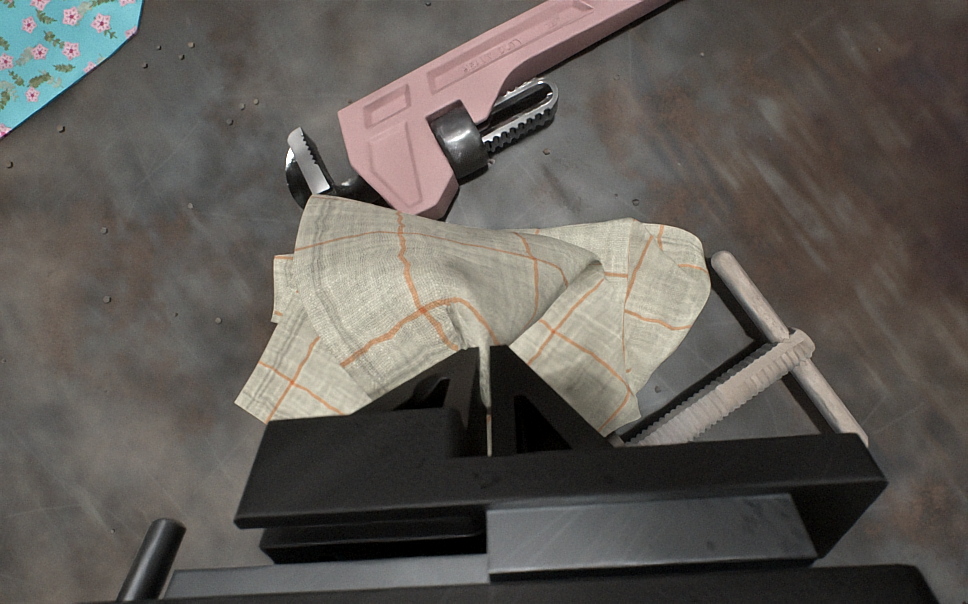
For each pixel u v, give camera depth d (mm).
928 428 245
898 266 247
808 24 252
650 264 236
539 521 69
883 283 247
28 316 268
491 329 132
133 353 264
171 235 265
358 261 151
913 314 246
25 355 267
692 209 252
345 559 82
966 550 243
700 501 68
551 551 66
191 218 265
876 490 67
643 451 71
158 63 267
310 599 62
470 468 73
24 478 266
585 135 256
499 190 257
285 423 82
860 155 249
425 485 71
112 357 265
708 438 250
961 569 243
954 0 249
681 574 60
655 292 235
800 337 227
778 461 68
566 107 257
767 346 231
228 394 261
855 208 249
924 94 248
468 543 78
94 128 268
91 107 269
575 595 59
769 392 249
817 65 251
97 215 267
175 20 267
